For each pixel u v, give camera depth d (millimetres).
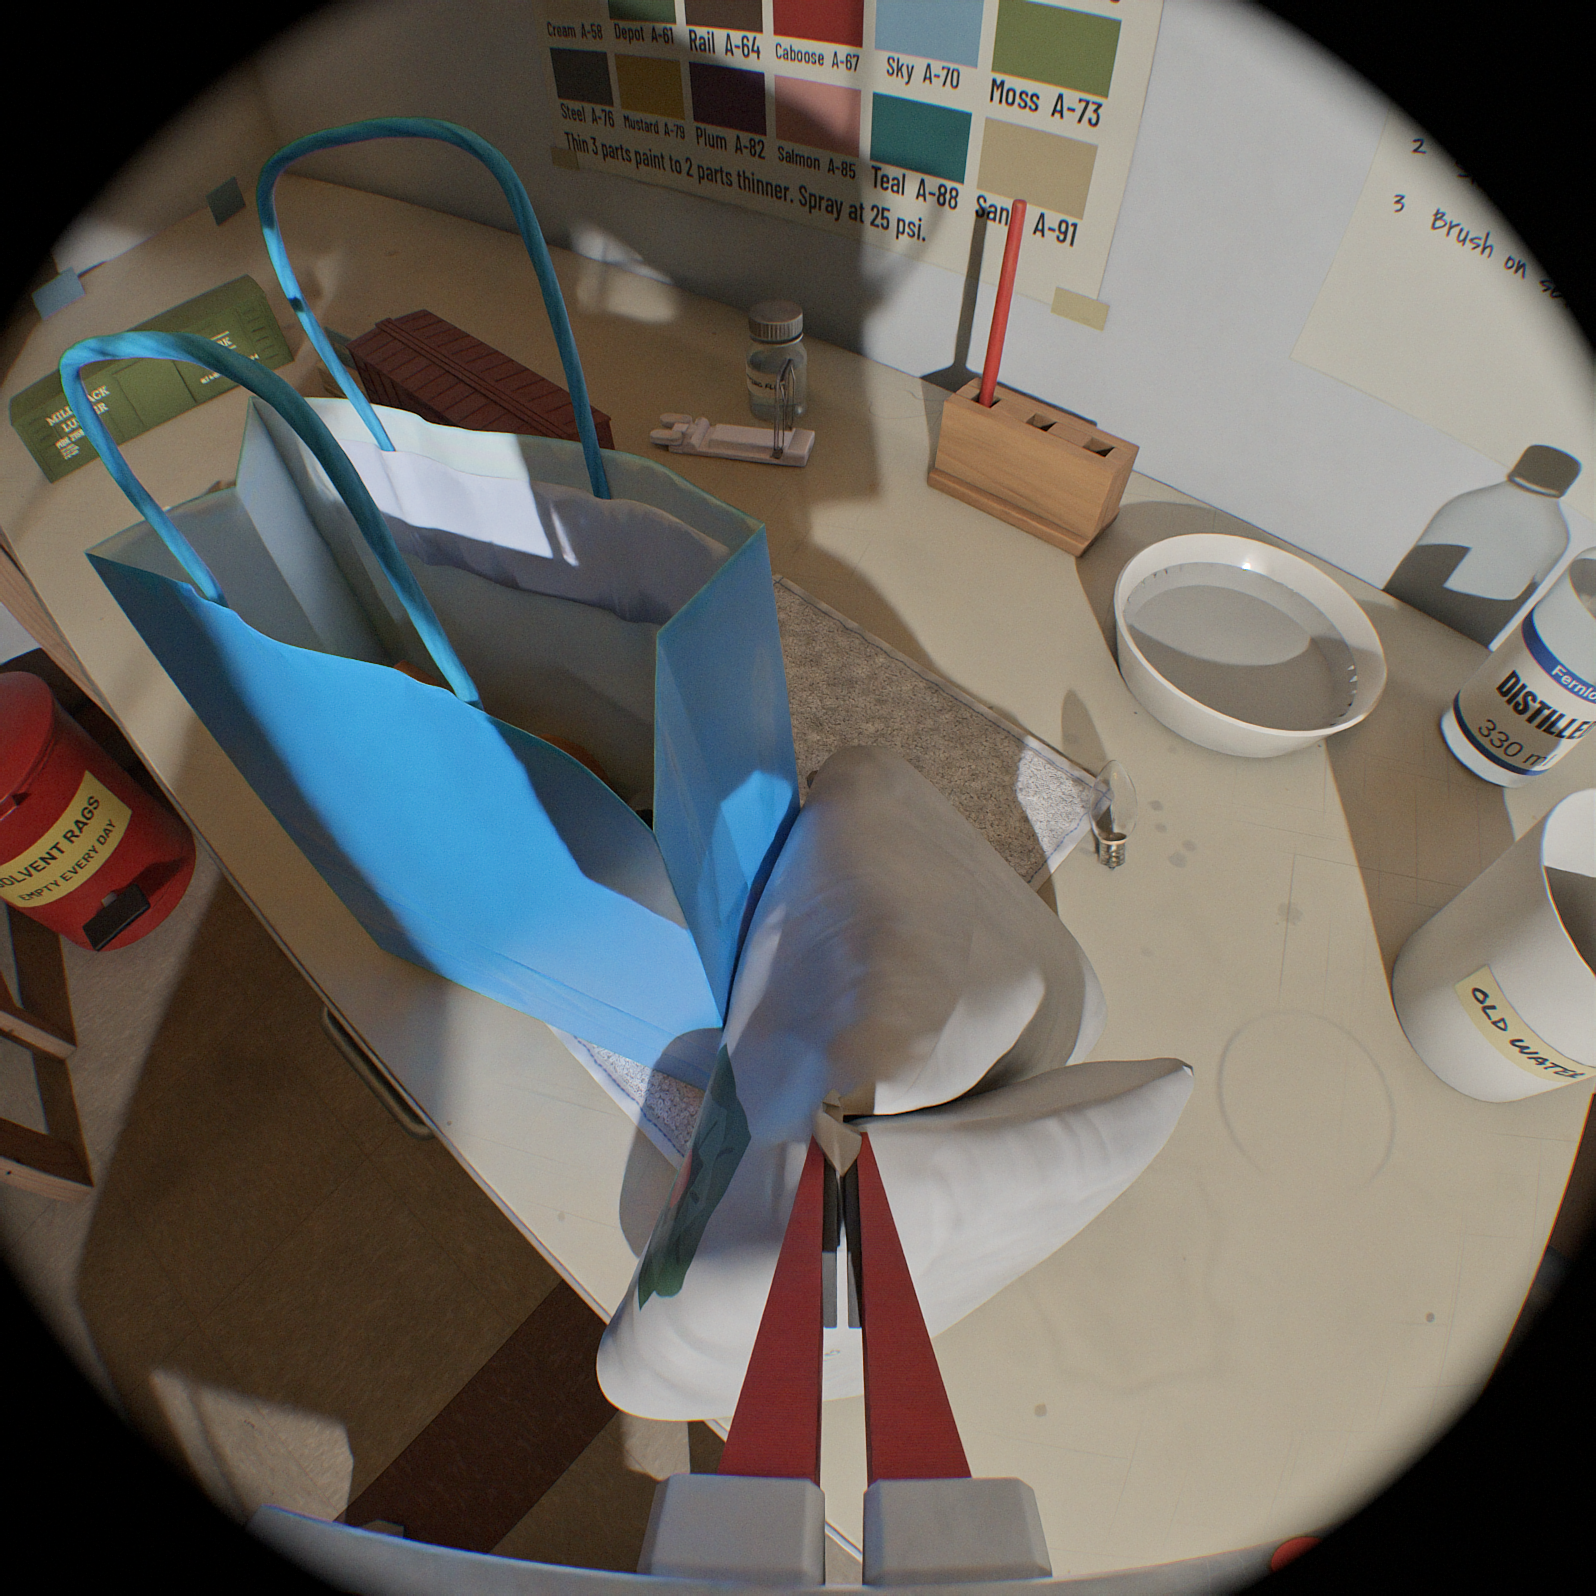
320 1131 1022
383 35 718
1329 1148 303
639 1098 319
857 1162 128
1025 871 372
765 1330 90
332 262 799
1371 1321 266
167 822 1207
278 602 226
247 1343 872
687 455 564
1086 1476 246
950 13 418
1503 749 378
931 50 443
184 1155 998
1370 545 481
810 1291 97
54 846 979
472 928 265
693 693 177
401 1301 909
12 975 1138
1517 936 259
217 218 908
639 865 154
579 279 734
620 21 556
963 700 429
